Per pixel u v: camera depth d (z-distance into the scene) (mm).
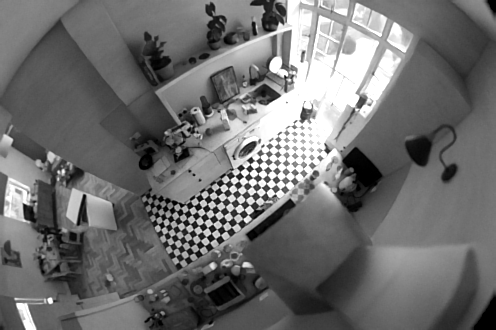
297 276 560
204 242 2352
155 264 2236
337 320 345
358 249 497
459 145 319
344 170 1661
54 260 1575
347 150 1607
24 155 2415
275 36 1923
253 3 1329
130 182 2407
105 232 2556
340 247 565
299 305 547
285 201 1626
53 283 1484
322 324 379
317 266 554
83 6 495
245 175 2752
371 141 1226
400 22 623
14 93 438
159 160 2026
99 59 908
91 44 769
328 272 510
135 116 1703
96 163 1700
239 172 2789
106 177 1970
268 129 2584
